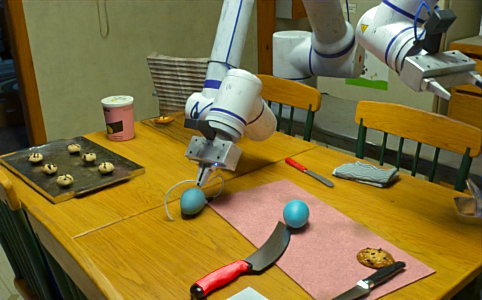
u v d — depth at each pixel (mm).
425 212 1184
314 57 1905
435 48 982
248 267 964
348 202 1239
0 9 6984
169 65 2359
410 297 895
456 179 1425
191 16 3920
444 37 2390
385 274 928
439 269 972
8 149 3751
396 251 1027
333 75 1925
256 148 1599
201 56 4080
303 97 1717
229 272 941
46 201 1283
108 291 685
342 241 1067
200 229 1133
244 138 1688
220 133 1216
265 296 906
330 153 1544
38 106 3299
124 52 3622
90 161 1501
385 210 1197
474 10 2516
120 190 1333
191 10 3907
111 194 1312
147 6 3651
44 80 3297
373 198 1256
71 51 3366
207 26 4045
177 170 1449
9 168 1478
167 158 1537
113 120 1661
